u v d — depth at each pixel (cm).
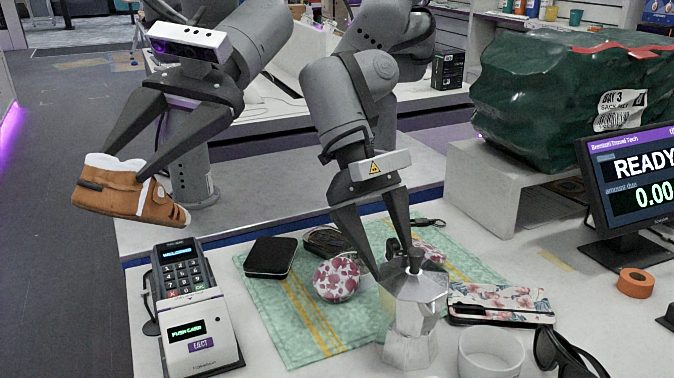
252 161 143.7
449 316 80.9
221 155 154.4
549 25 302.2
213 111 52.7
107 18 1087.0
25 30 946.0
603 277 90.7
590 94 90.6
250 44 59.6
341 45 86.5
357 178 66.5
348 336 77.6
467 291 84.0
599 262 94.4
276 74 210.0
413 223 106.6
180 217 53.6
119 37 859.0
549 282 89.7
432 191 130.3
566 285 88.8
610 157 87.6
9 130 429.9
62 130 427.7
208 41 51.8
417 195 128.7
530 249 99.3
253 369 72.5
